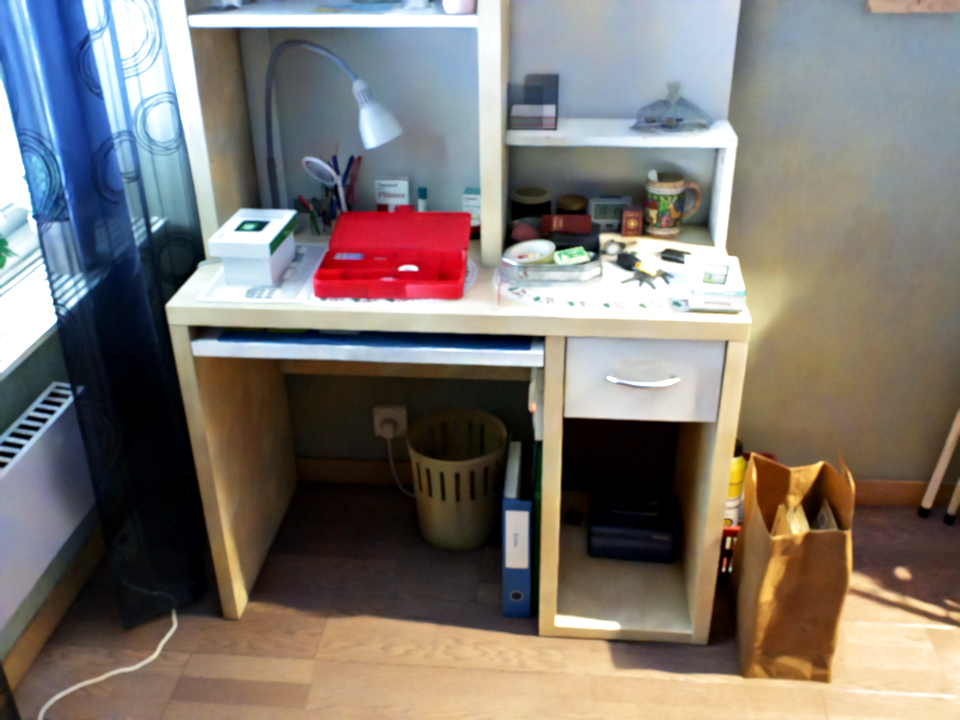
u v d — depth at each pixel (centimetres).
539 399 183.6
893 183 203.5
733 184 206.7
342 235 191.9
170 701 188.9
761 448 237.7
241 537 208.1
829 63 193.1
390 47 196.1
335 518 239.8
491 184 179.1
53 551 188.3
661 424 232.1
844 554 175.6
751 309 220.2
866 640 200.7
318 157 208.6
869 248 210.7
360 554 227.4
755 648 188.7
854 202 206.2
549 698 188.2
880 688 189.3
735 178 206.0
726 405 172.1
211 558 226.9
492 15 164.7
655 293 173.8
